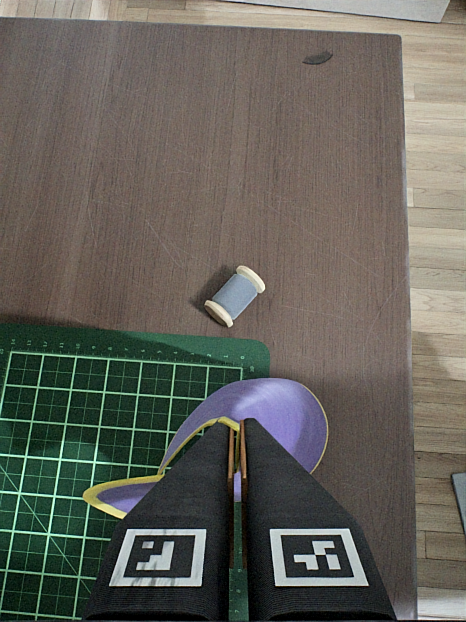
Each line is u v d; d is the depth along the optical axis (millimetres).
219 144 450
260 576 78
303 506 93
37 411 384
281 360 395
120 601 70
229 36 484
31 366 394
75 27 490
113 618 69
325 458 374
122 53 480
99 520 362
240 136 452
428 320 1292
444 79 1498
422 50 1529
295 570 76
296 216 430
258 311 407
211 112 460
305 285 412
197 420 196
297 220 429
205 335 402
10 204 437
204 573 76
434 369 1256
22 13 1590
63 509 364
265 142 450
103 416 383
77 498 366
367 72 470
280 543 82
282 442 226
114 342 399
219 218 430
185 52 479
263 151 448
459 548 1142
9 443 378
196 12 1581
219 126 456
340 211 430
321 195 435
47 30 489
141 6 1590
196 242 424
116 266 419
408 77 1501
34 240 427
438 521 1158
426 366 1259
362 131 452
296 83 468
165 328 404
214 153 448
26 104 465
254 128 455
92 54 480
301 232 425
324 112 458
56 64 478
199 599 71
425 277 1325
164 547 81
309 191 436
